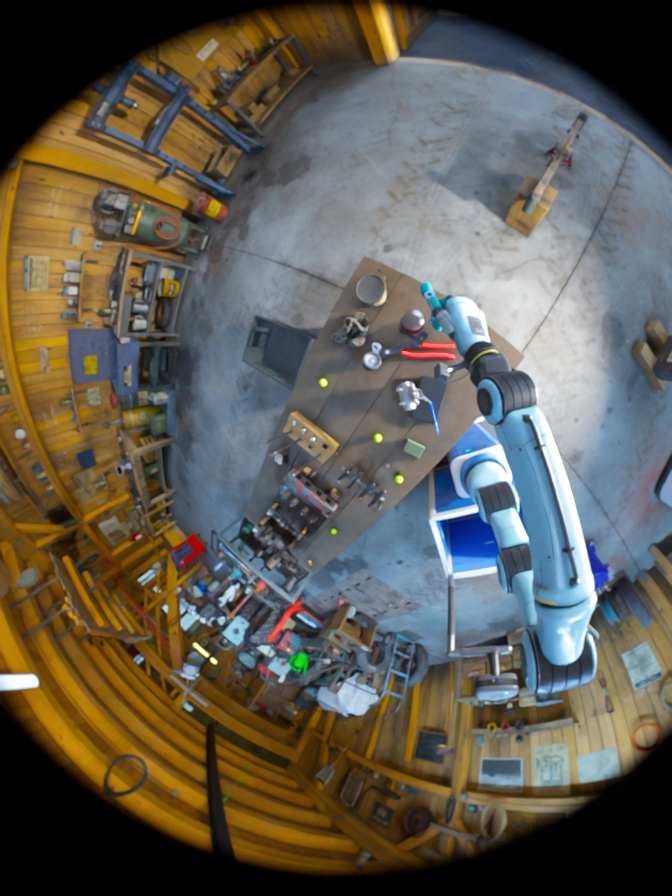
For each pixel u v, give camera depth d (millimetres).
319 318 1401
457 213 803
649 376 531
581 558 126
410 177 781
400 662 2199
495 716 932
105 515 2388
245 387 1881
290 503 770
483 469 639
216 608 2870
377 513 781
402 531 1716
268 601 1552
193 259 1658
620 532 859
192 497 3331
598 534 975
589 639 93
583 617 95
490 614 1650
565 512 152
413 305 511
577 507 1039
